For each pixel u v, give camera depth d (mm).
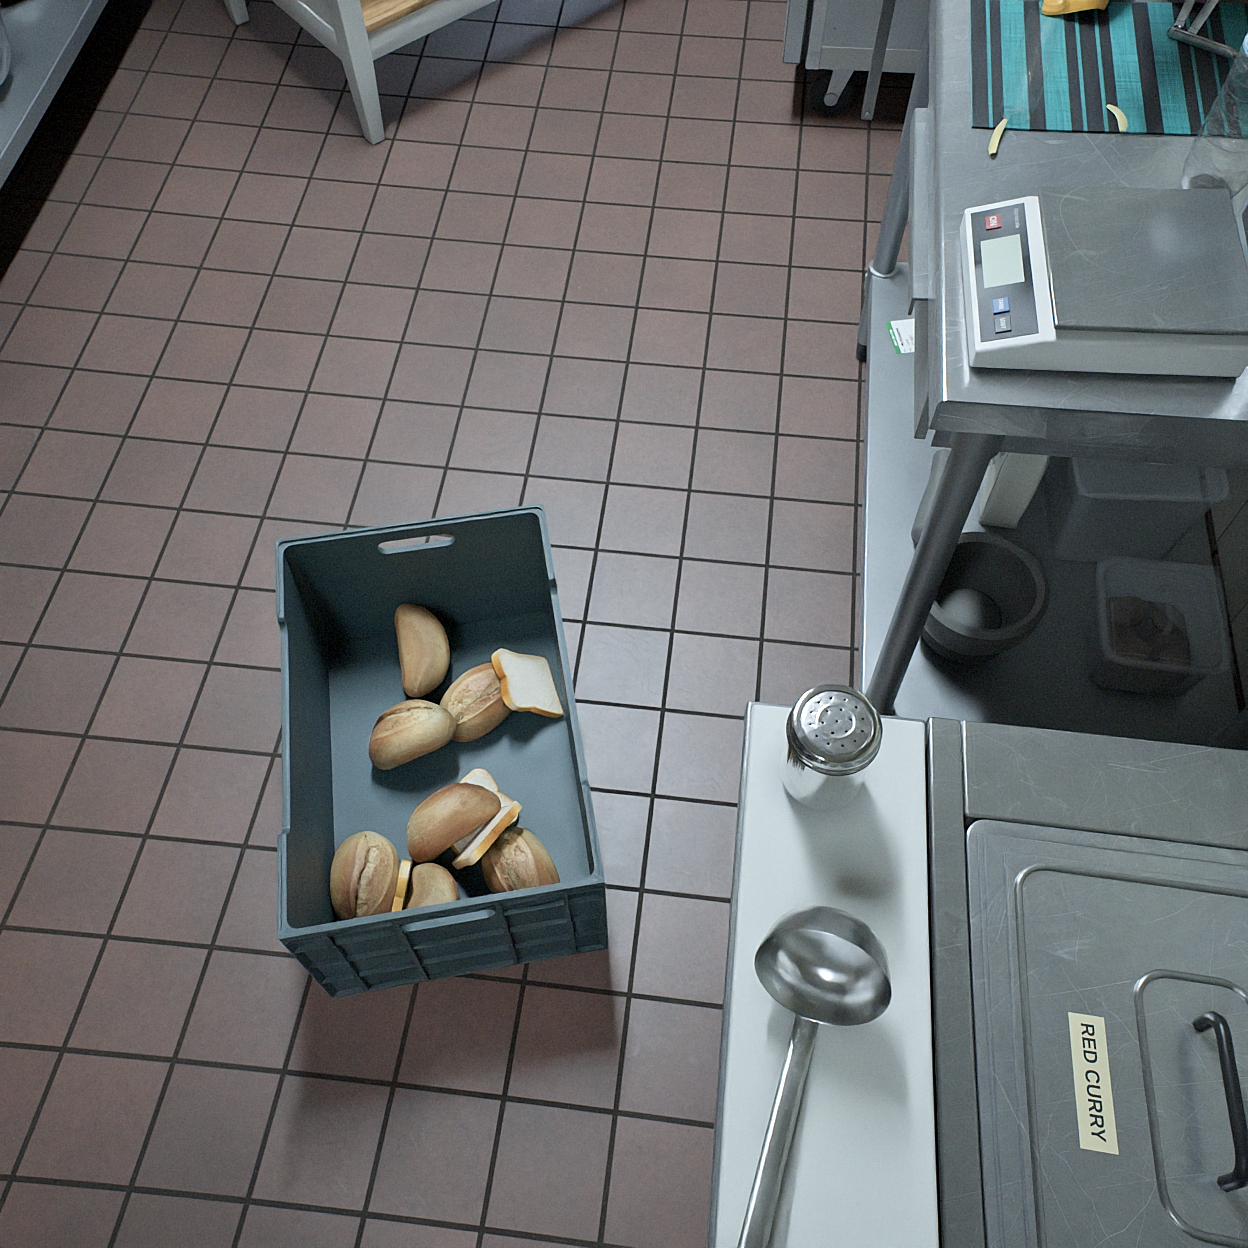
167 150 2651
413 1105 1592
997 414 1060
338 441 2209
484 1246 1506
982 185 1201
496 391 2273
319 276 2443
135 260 2468
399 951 1542
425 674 1847
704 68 2797
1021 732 900
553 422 2230
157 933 1721
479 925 1530
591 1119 1580
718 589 2024
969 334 1080
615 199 2562
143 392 2276
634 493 2137
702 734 1877
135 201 2563
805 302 2390
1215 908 818
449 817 1688
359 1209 1530
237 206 2556
